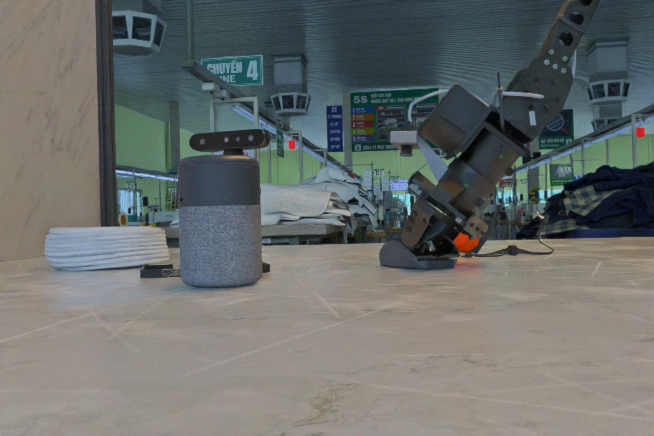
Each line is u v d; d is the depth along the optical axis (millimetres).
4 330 375
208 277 563
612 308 395
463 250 952
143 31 9370
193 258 568
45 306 481
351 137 18953
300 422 192
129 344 322
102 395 228
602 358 263
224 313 420
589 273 618
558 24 727
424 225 694
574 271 642
